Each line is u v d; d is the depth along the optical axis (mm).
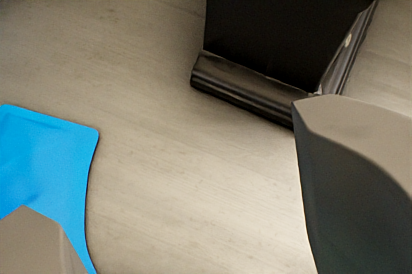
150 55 321
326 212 108
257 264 261
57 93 302
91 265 251
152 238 263
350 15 222
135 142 290
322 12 227
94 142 284
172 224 268
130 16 335
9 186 265
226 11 259
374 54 334
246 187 281
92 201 271
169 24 334
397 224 78
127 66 315
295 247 267
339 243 109
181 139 293
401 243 78
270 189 282
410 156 79
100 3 338
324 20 231
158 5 341
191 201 275
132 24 331
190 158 287
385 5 356
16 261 84
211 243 264
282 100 289
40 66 310
